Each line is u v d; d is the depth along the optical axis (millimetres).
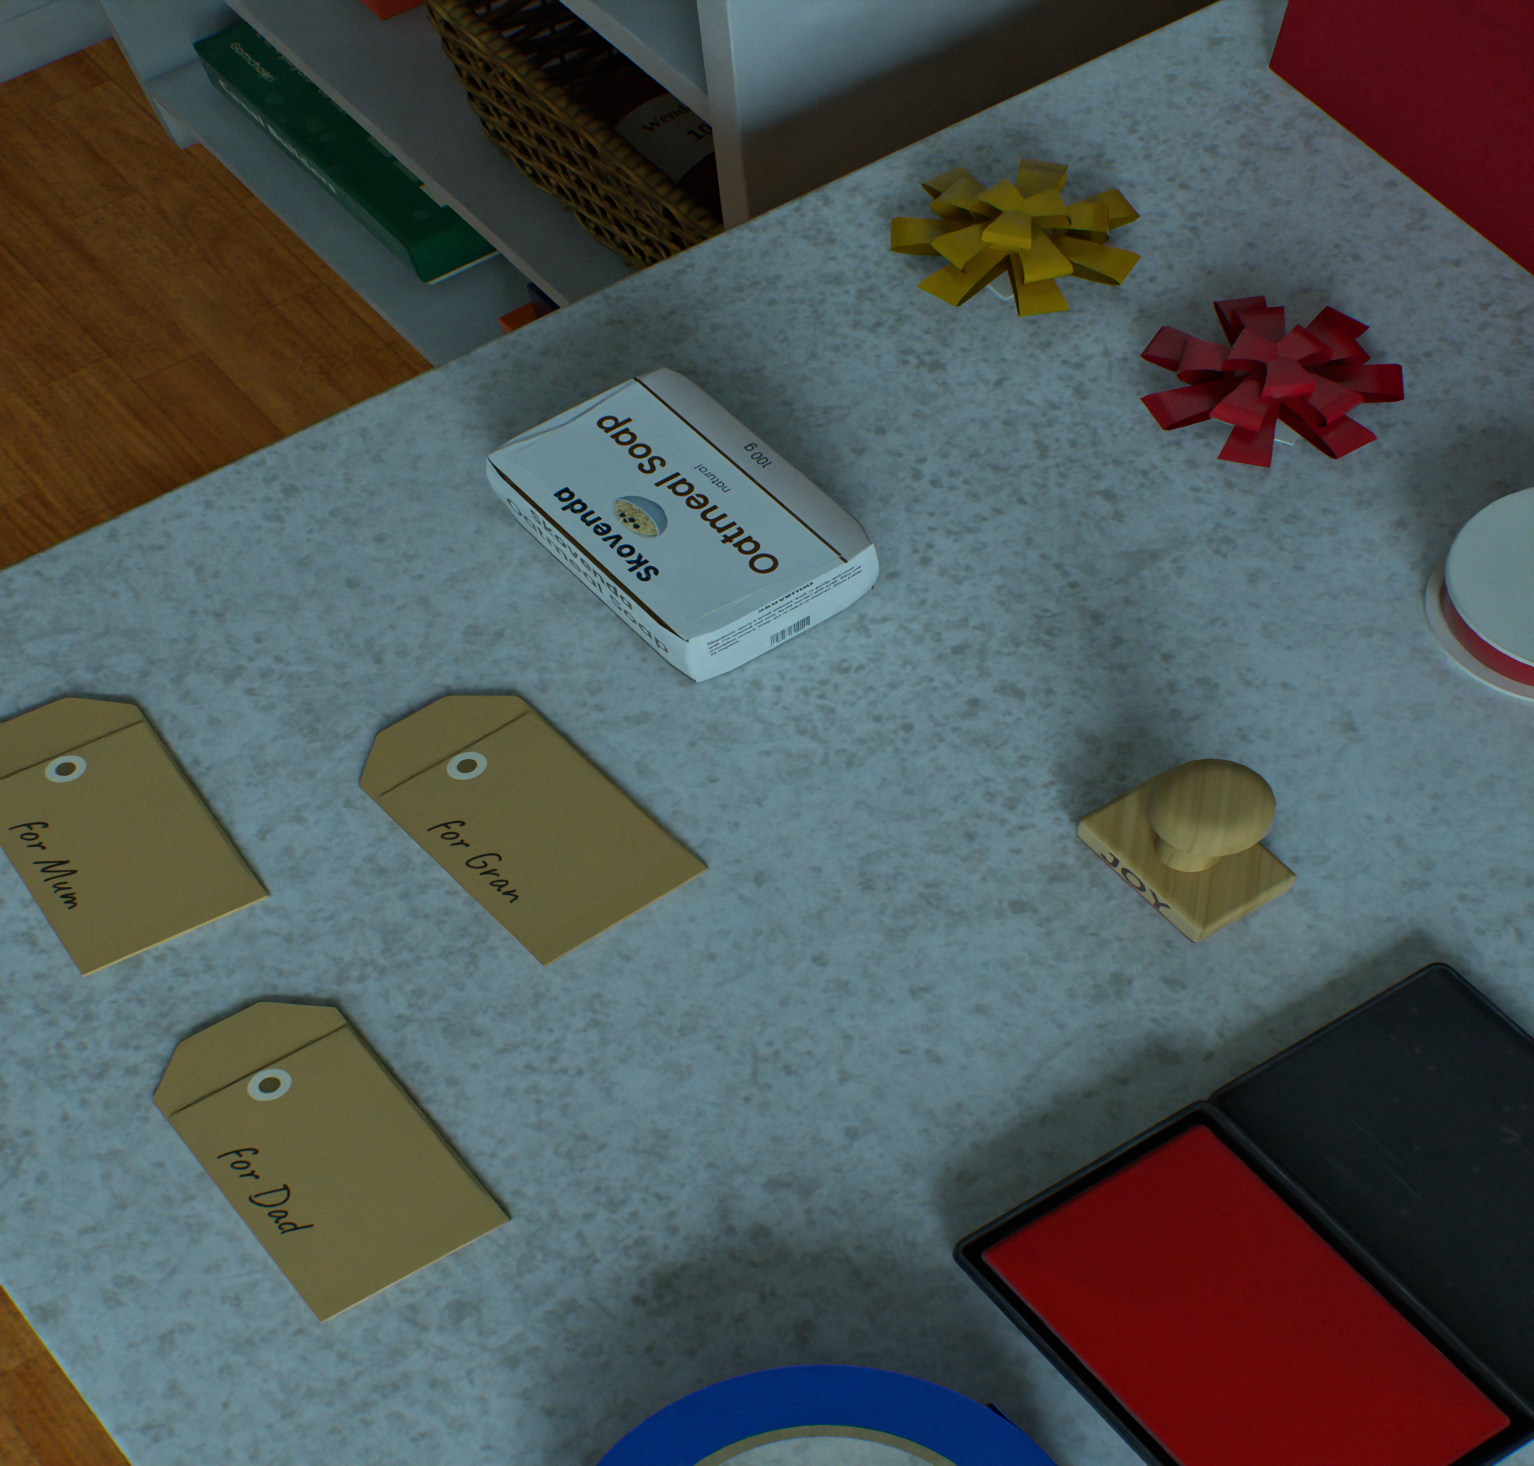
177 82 1509
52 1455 1157
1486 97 562
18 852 529
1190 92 634
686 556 527
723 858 524
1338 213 610
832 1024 503
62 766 540
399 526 573
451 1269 479
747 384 590
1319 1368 450
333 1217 483
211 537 573
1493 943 506
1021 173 597
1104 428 579
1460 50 558
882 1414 438
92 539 574
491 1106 497
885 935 513
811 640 552
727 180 732
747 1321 472
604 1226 483
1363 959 506
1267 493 567
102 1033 509
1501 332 589
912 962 509
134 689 552
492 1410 465
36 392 1492
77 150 1595
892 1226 480
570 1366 469
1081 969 507
